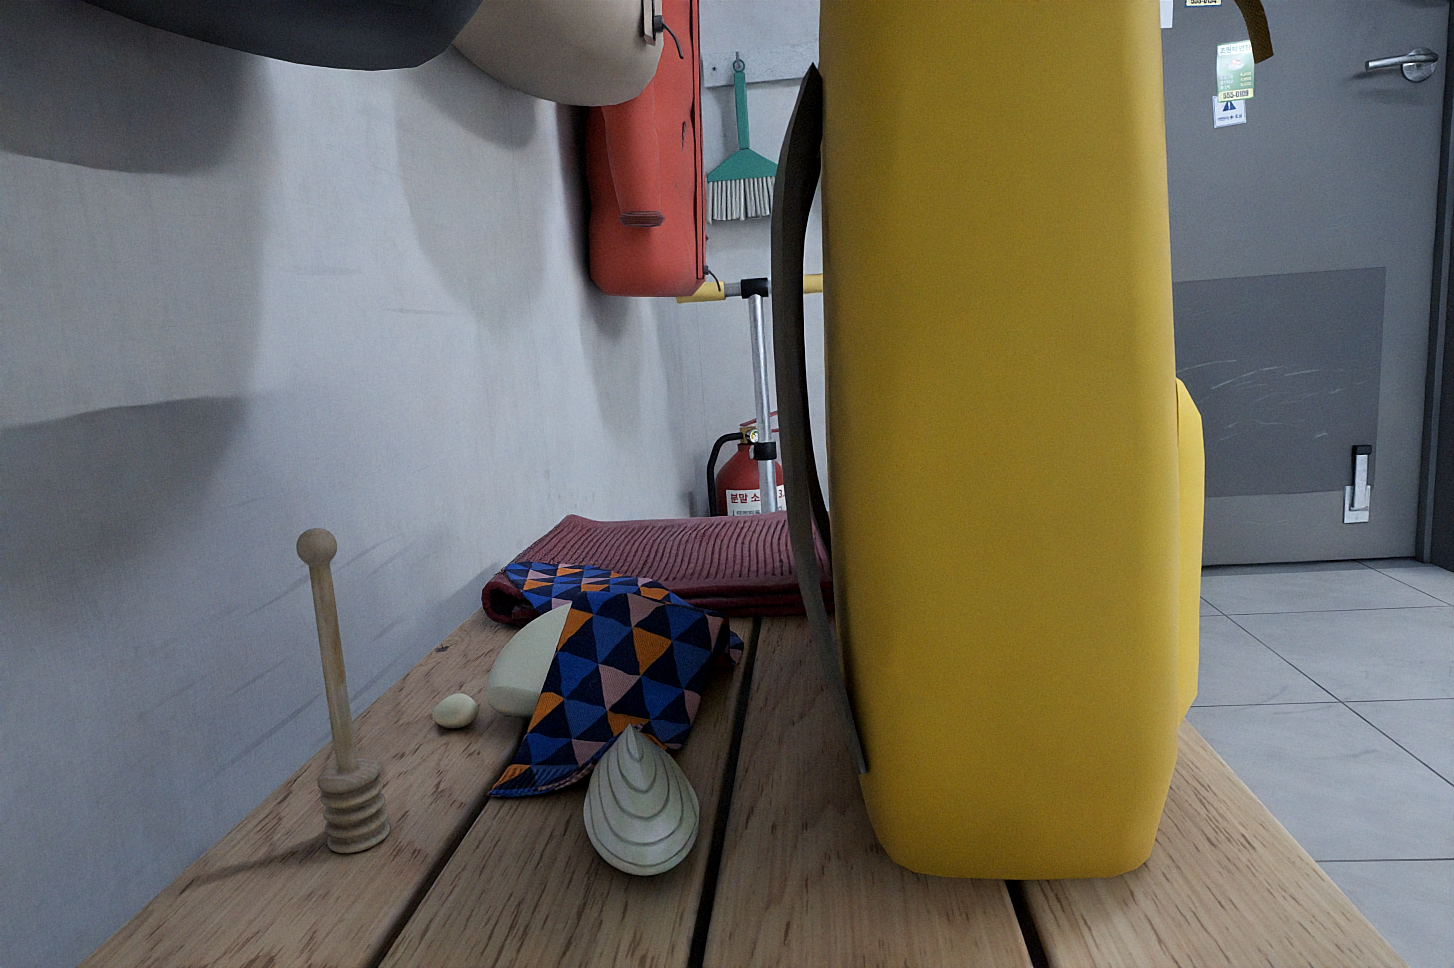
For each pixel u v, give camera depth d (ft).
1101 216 0.769
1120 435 0.790
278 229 1.561
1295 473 6.570
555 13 2.078
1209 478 6.626
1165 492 0.810
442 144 2.286
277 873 1.016
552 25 2.097
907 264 0.798
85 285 1.141
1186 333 6.455
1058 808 0.866
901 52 0.778
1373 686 4.666
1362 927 0.809
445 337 2.239
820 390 6.245
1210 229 6.320
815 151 1.030
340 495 1.714
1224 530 6.689
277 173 1.568
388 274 1.957
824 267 1.134
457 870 0.996
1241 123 6.181
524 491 2.763
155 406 1.250
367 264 1.867
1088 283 0.776
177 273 1.307
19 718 1.016
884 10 0.781
